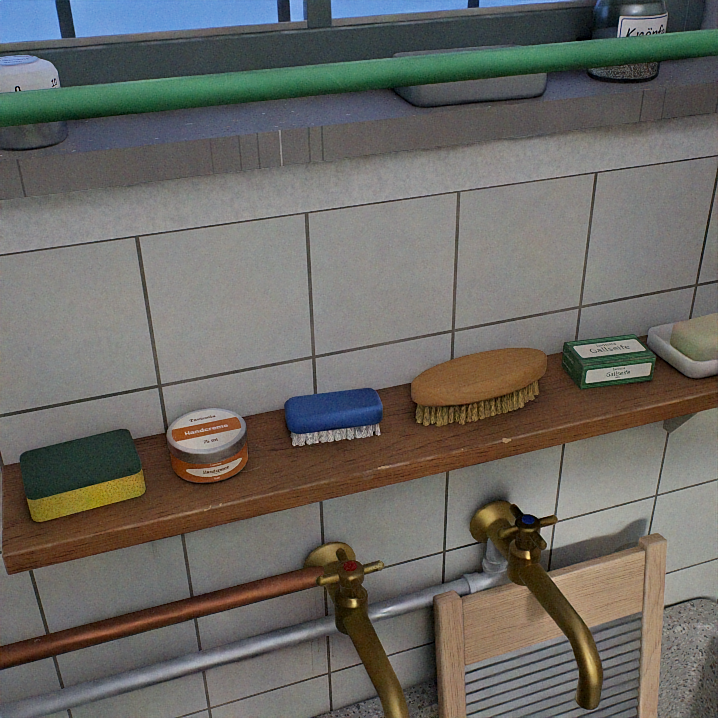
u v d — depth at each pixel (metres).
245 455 0.788
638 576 1.093
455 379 0.837
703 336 0.912
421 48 0.855
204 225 0.762
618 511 1.128
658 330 0.967
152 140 0.705
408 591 1.065
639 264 0.947
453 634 1.017
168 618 0.897
